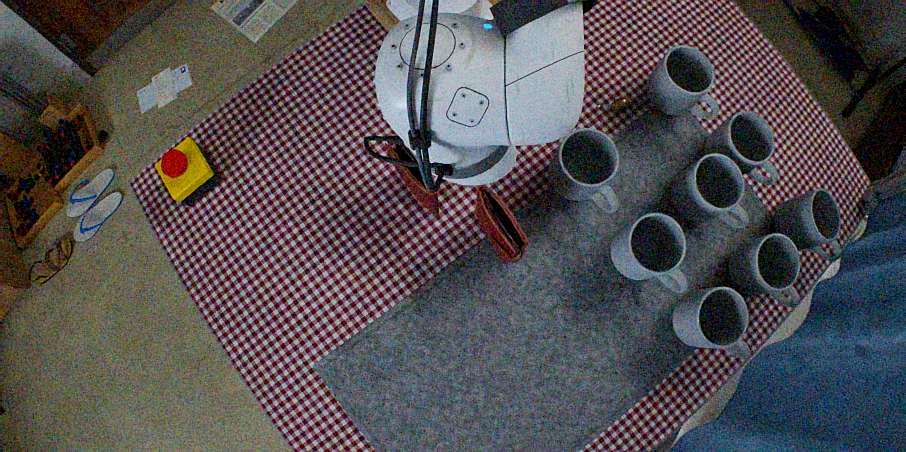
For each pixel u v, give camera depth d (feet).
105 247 4.916
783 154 2.423
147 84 5.263
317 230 2.366
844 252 2.299
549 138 0.962
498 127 0.931
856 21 5.174
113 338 4.735
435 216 2.374
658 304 2.277
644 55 2.523
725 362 2.235
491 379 2.225
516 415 2.195
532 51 0.855
